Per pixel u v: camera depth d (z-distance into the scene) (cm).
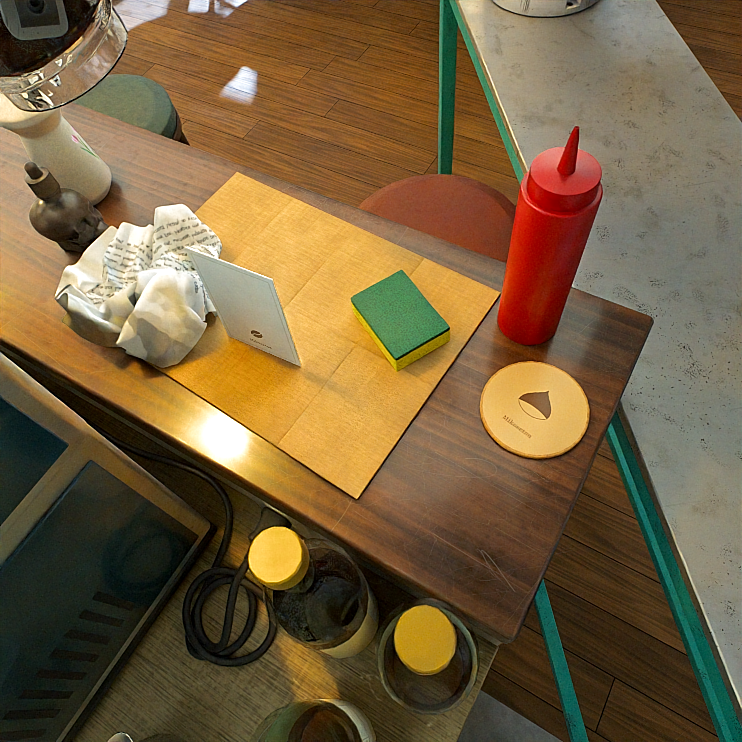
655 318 64.4
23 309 60.5
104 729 55.2
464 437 49.1
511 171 206.9
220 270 45.7
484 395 50.3
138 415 53.1
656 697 126.6
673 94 81.6
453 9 103.2
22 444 34.0
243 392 52.7
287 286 58.2
